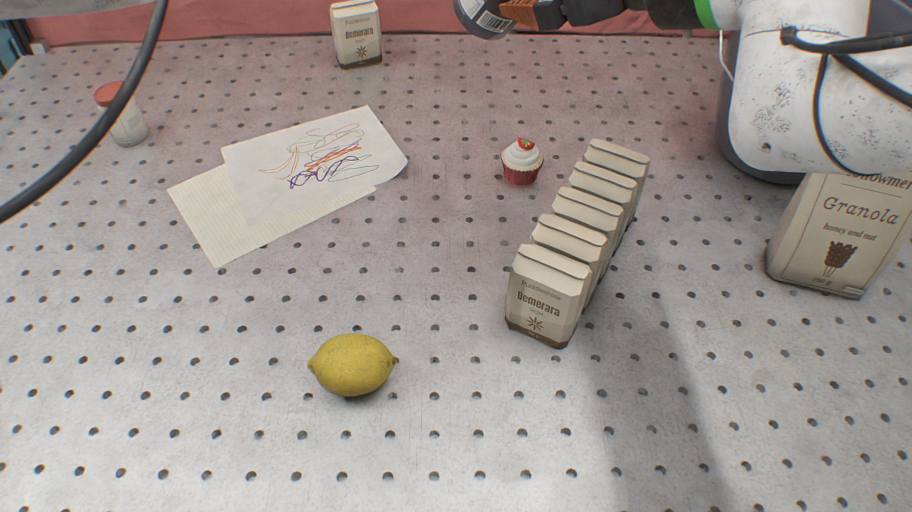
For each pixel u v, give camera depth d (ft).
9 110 3.712
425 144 3.440
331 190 3.174
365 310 2.662
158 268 2.816
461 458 2.213
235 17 4.183
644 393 2.425
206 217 3.042
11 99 3.798
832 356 2.500
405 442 2.254
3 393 2.355
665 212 3.083
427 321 2.625
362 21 3.744
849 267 2.575
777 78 1.527
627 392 2.395
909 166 1.264
